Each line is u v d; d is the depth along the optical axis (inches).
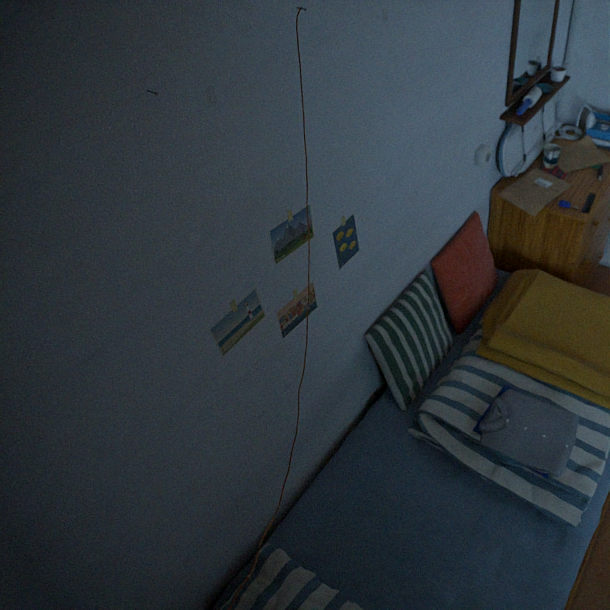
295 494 75.70
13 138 30.80
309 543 68.87
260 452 64.16
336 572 66.57
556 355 82.25
